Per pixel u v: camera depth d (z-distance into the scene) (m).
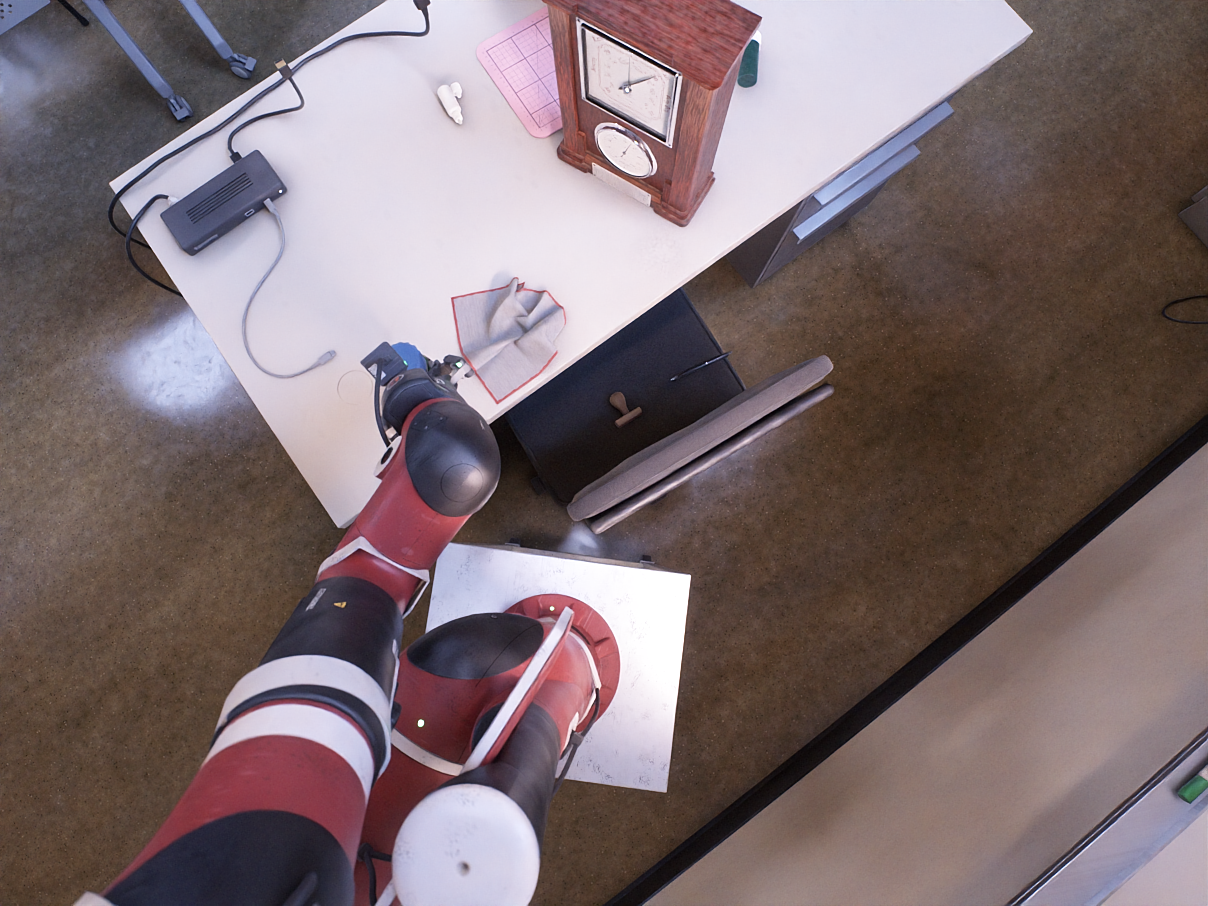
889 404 1.778
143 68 1.765
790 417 0.886
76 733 1.672
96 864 1.626
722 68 0.715
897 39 1.114
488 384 1.029
